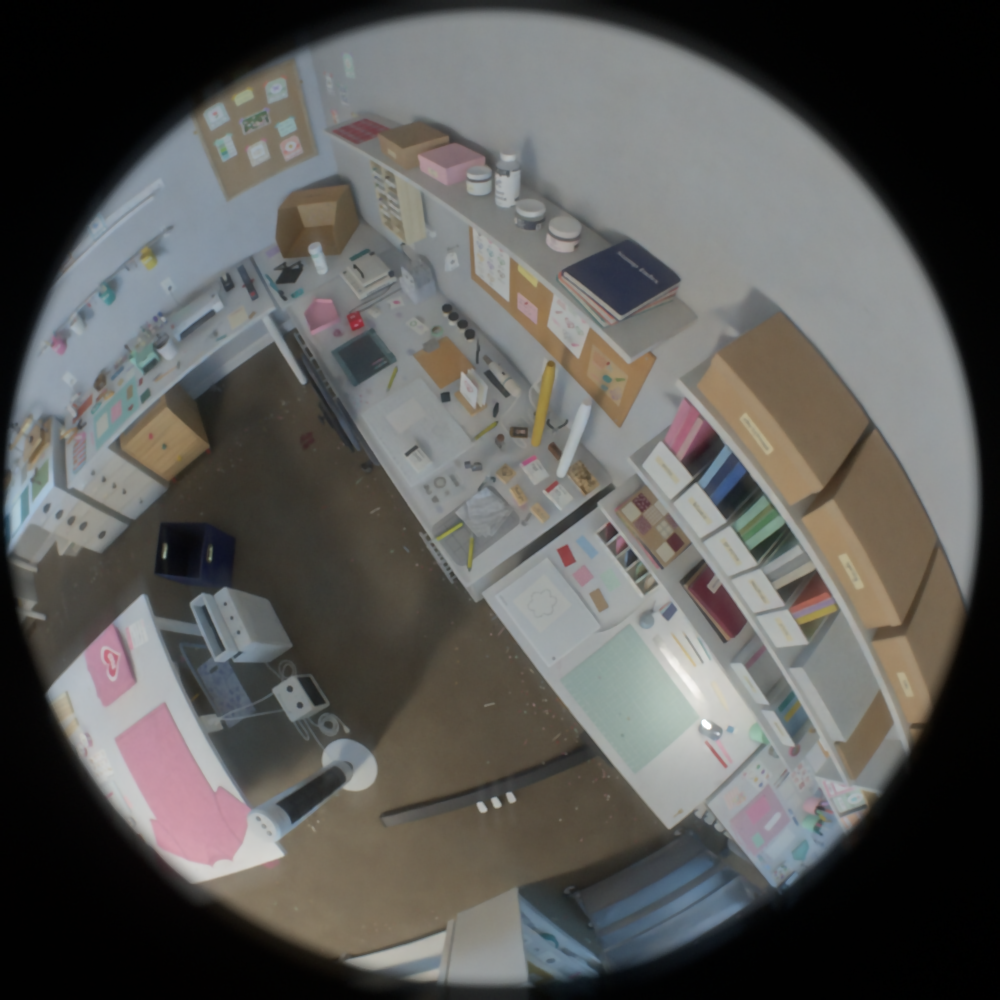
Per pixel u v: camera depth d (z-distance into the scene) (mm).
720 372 559
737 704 1301
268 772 1835
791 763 919
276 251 2061
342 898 1563
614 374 1167
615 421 1315
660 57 379
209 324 1884
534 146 799
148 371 1767
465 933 1321
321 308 1872
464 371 1731
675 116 471
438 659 2089
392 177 1262
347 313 1858
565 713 1996
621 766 1247
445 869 1681
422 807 1773
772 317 577
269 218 1929
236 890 1483
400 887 1623
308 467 2425
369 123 1138
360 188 1852
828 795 834
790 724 938
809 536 548
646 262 762
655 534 1130
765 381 531
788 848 1054
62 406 1675
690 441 726
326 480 2398
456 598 2192
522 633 1409
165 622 1499
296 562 2241
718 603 1038
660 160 578
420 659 2087
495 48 591
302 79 1231
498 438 1542
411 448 1598
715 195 543
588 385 1326
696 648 1380
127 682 1206
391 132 949
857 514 465
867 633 491
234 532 2291
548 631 1403
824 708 676
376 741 1937
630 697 1328
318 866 1639
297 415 2541
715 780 1204
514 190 831
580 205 842
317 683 2028
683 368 925
